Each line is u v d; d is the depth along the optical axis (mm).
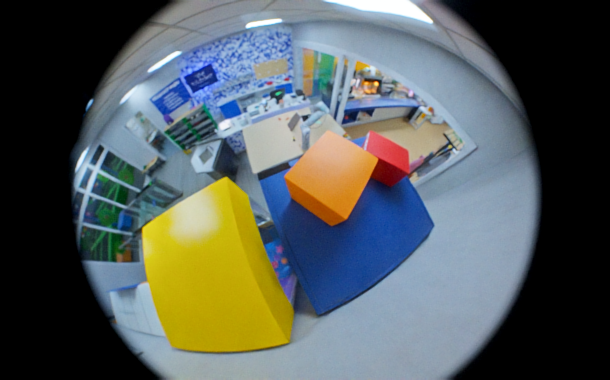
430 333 109
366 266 489
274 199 607
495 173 314
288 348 265
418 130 3651
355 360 149
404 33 440
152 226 407
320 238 541
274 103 2429
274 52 2142
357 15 424
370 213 583
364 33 756
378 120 3586
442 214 632
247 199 715
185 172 2801
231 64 1963
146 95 1137
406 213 580
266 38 1702
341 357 175
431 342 86
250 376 132
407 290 313
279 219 571
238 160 2641
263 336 280
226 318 296
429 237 533
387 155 513
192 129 2768
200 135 3242
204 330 253
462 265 202
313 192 386
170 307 262
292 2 262
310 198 413
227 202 474
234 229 434
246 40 1563
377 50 822
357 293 443
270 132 2152
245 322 298
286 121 2272
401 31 444
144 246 356
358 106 2407
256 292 351
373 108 2548
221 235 423
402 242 523
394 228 552
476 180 519
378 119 3531
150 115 1590
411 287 312
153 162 2492
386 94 2747
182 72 1400
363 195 618
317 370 149
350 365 138
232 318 299
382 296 371
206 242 408
